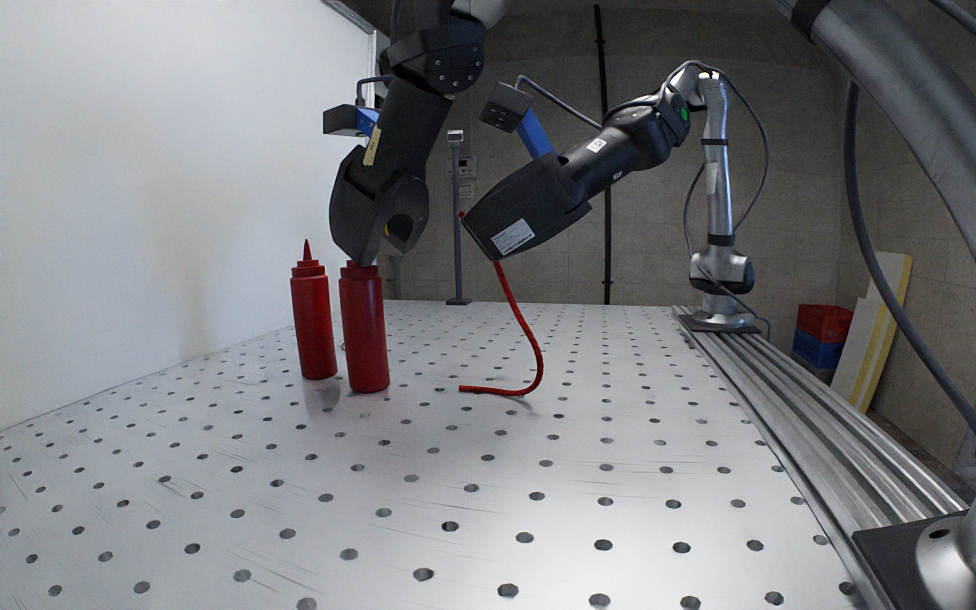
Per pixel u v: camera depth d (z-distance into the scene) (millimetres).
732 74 2073
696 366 575
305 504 272
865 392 1564
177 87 519
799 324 2223
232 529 229
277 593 180
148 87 462
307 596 182
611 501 283
